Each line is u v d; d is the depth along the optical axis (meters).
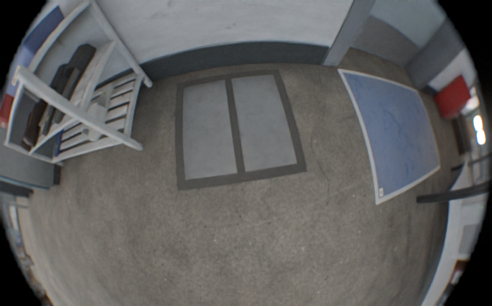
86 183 0.451
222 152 0.465
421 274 0.266
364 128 0.482
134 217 0.426
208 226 0.422
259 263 0.394
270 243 0.408
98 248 0.387
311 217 0.422
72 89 0.206
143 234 0.413
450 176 0.400
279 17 0.344
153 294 0.356
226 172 0.452
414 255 0.329
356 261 0.374
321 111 0.499
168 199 0.441
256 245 0.408
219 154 0.464
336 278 0.365
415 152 0.453
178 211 0.432
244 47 0.459
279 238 0.411
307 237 0.408
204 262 0.396
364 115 0.493
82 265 0.350
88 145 0.383
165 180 0.454
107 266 0.370
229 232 0.418
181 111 0.501
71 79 0.209
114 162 0.470
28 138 0.140
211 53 0.468
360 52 0.595
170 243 0.409
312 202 0.432
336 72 0.545
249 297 0.364
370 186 0.435
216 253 0.403
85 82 0.219
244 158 0.460
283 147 0.465
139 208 0.433
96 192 0.443
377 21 0.350
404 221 0.389
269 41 0.437
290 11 0.317
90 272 0.347
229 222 0.425
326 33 0.386
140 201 0.438
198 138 0.476
